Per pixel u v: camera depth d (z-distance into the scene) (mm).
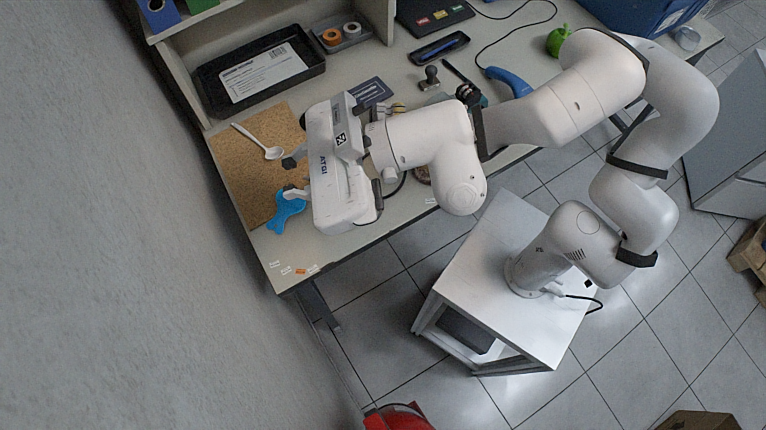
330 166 531
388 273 1727
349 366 1562
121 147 402
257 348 560
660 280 1699
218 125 960
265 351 598
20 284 149
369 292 1692
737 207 1715
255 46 1045
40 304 157
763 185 1534
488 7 1156
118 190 339
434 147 498
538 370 898
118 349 210
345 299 1678
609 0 1061
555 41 1004
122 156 393
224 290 562
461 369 1557
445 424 1465
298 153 572
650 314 1631
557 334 852
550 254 699
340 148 458
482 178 519
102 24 523
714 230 1806
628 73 429
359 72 1029
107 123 385
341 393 1236
